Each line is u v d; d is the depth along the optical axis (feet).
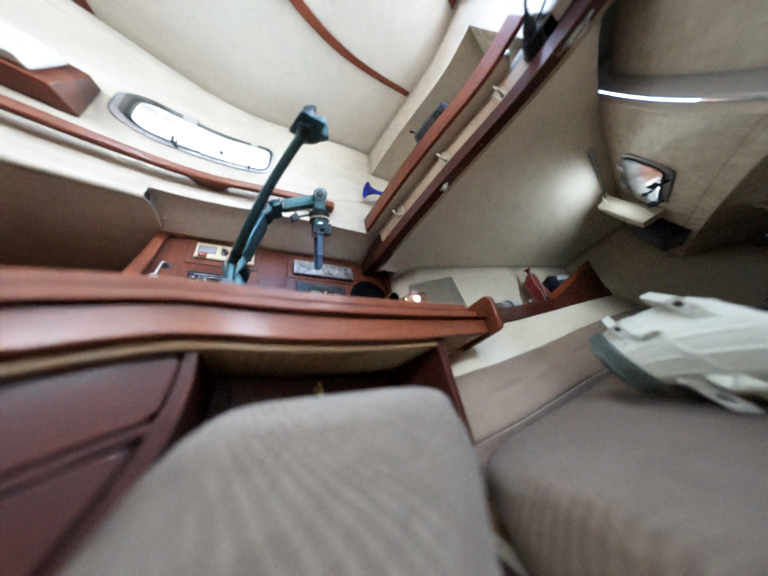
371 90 3.465
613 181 3.366
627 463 0.798
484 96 2.207
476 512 0.566
